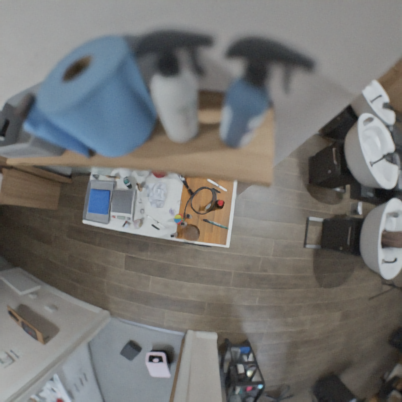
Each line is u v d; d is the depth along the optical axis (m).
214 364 1.208
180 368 1.144
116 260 1.819
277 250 1.824
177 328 1.754
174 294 1.790
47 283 1.782
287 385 1.611
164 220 0.955
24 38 0.097
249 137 0.301
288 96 0.326
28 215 1.861
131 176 0.975
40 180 1.500
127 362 1.698
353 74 0.190
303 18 0.127
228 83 0.328
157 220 0.955
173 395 0.856
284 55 0.123
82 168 1.906
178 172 0.353
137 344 1.730
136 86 0.227
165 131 0.351
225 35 0.201
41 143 0.264
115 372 1.673
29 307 1.127
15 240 1.828
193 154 0.346
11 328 0.672
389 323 1.671
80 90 0.160
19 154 0.307
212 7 0.145
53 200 1.778
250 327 1.752
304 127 0.432
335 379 1.408
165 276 1.806
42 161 0.349
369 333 1.679
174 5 0.142
